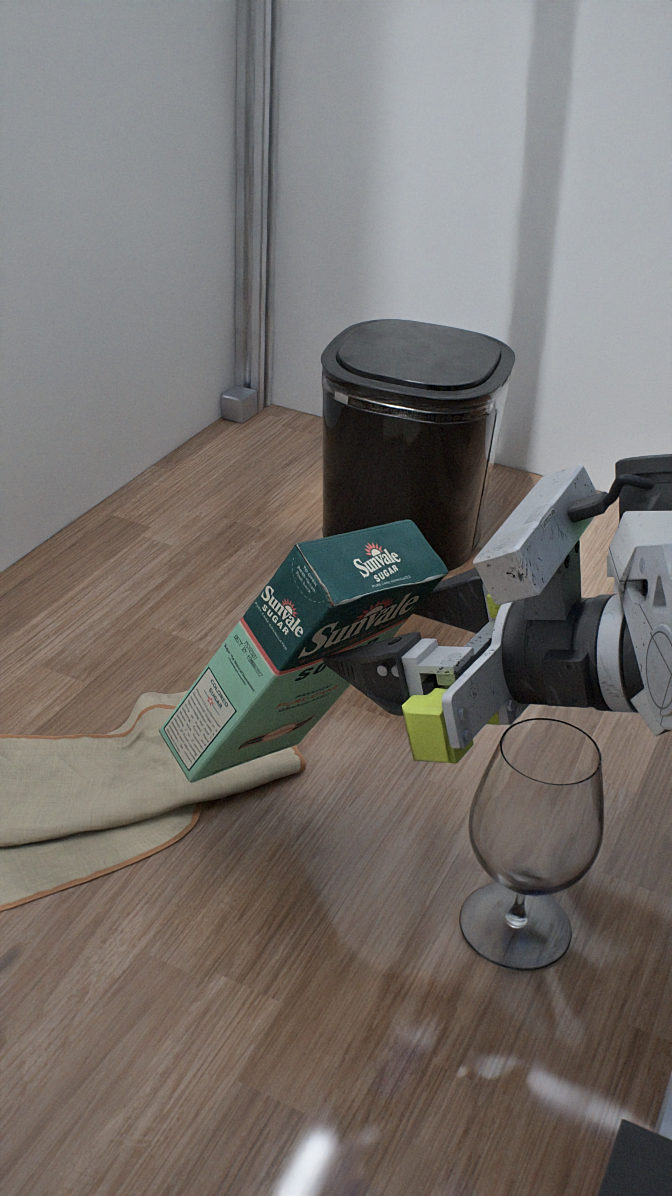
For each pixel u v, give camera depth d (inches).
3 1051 24.03
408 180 42.60
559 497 21.98
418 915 27.54
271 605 23.94
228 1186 21.96
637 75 37.55
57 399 38.41
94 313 38.86
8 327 35.22
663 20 36.47
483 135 40.63
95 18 34.72
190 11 38.80
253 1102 23.39
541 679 22.54
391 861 28.90
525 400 44.77
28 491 38.43
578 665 21.59
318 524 42.02
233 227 45.26
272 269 46.56
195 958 26.19
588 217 40.40
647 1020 25.49
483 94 39.96
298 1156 22.52
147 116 38.36
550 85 38.87
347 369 36.94
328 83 42.17
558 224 40.97
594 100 38.49
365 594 23.27
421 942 26.90
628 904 28.17
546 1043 24.88
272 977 25.88
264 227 45.01
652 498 21.18
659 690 18.81
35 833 28.51
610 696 21.93
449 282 43.81
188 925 26.94
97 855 28.48
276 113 43.35
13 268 34.66
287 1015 25.10
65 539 40.27
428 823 30.04
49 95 33.90
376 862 28.84
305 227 45.34
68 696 33.41
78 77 34.80
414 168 42.29
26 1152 22.29
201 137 41.52
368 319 46.06
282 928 27.01
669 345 41.30
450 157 41.51
